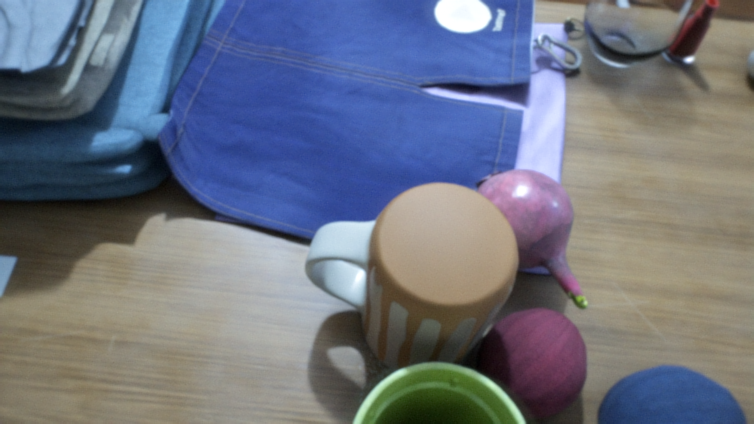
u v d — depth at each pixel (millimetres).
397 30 553
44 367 388
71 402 377
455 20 562
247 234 444
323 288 382
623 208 467
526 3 579
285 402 382
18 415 372
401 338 337
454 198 323
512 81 510
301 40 542
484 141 490
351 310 416
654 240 453
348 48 539
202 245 438
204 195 447
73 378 385
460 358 375
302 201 454
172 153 433
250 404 380
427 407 349
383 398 313
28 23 375
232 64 526
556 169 481
